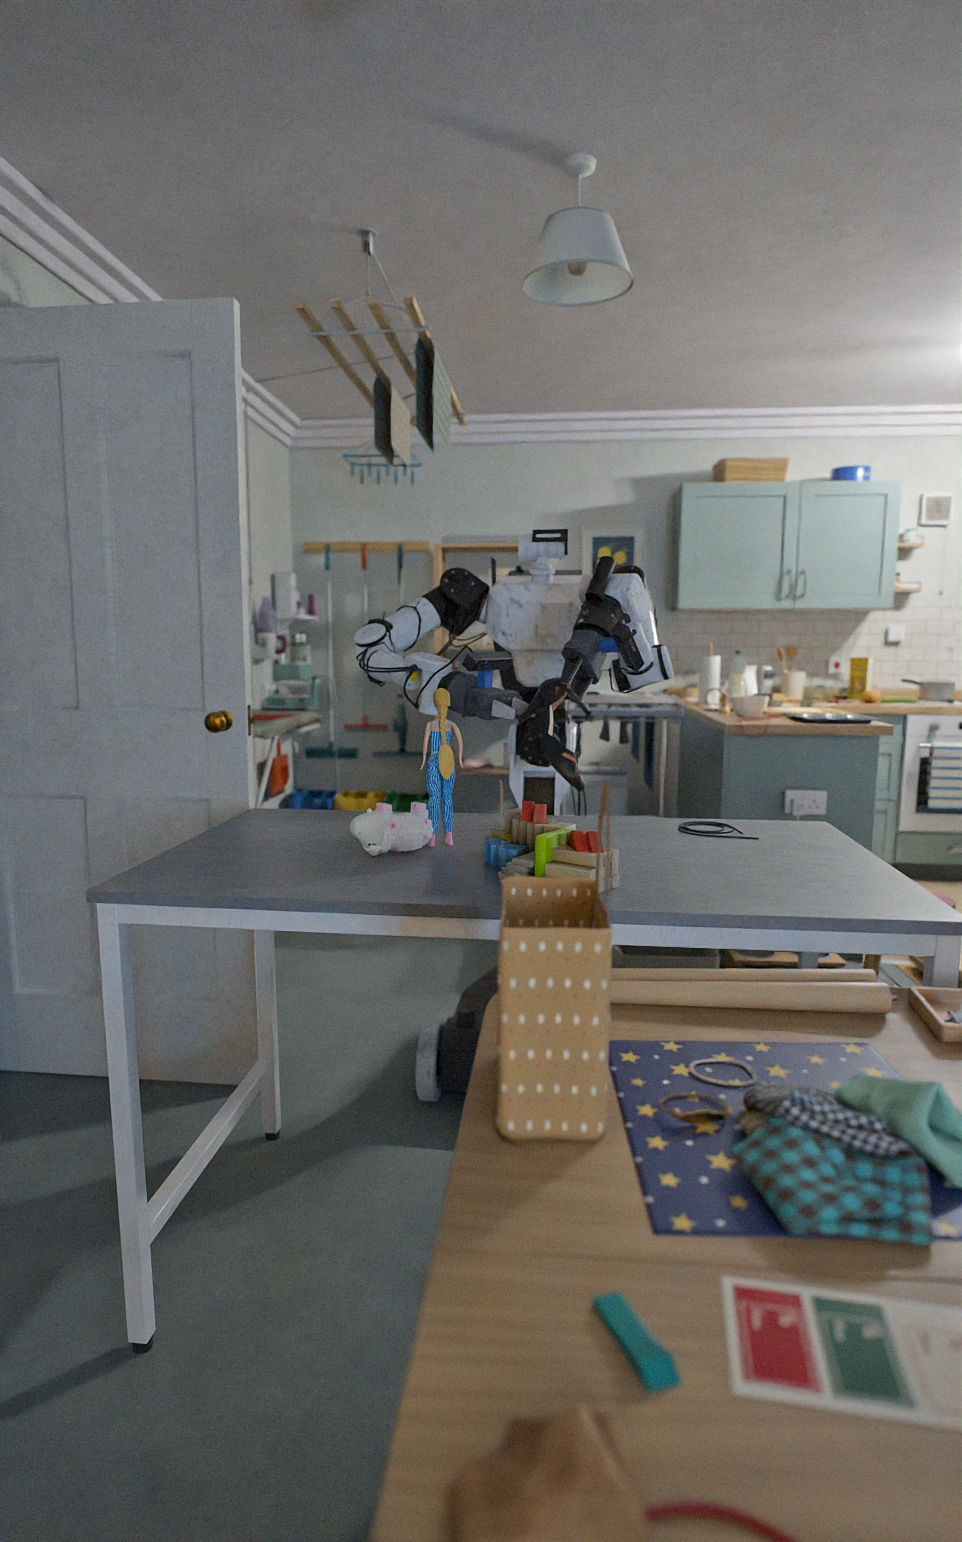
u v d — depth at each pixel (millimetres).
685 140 2224
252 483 4490
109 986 1361
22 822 2331
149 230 2705
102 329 2101
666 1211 685
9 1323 1524
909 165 2333
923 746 4291
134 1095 1403
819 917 1203
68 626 2235
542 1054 775
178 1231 1774
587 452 4902
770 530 4556
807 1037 998
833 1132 736
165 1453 1277
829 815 3278
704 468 4848
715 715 3653
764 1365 533
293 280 3080
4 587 2238
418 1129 2165
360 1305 1574
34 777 2295
